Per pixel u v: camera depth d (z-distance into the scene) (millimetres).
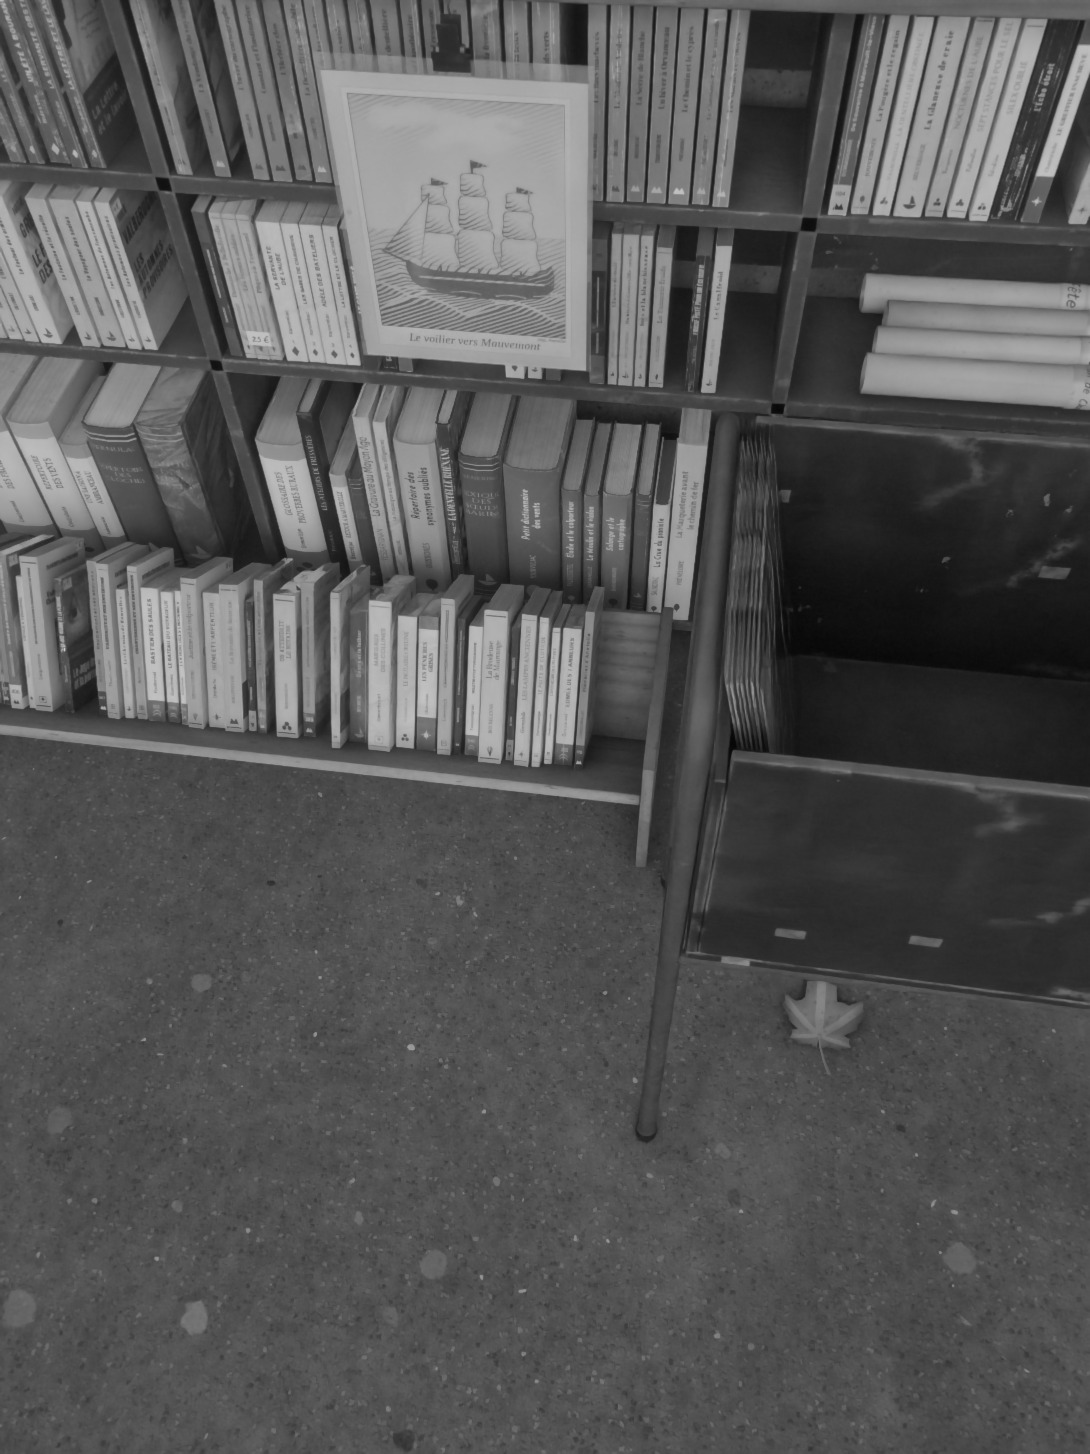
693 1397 1172
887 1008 1400
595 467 1514
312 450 1482
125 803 1593
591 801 1578
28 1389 1191
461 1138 1322
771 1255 1245
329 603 1510
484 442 1478
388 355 1266
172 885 1518
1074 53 1017
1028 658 1086
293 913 1491
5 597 1489
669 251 1207
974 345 1307
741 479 863
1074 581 1005
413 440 1459
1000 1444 1145
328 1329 1214
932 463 929
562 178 1084
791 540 1013
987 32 1010
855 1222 1262
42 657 1514
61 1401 1184
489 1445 1152
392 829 1560
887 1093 1341
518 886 1506
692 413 1425
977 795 729
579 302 1182
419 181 1107
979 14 949
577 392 1350
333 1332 1212
